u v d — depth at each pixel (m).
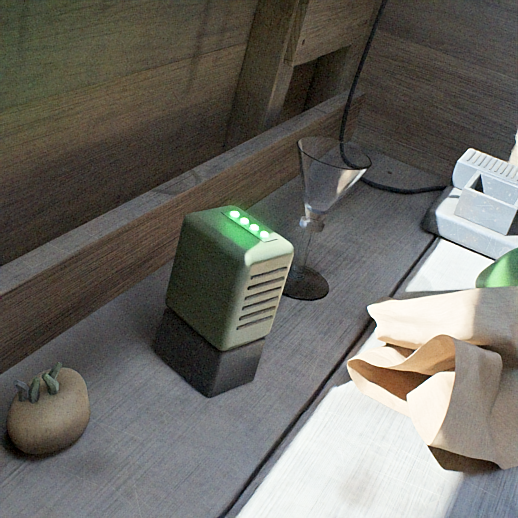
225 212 0.603
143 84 0.776
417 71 1.191
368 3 1.110
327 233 0.908
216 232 0.575
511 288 0.705
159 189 0.726
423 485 0.590
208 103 0.923
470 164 1.027
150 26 0.745
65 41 0.640
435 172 1.229
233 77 0.956
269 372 0.660
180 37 0.804
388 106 1.225
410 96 1.207
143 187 0.862
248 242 0.573
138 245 0.692
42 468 0.513
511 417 0.687
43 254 0.588
